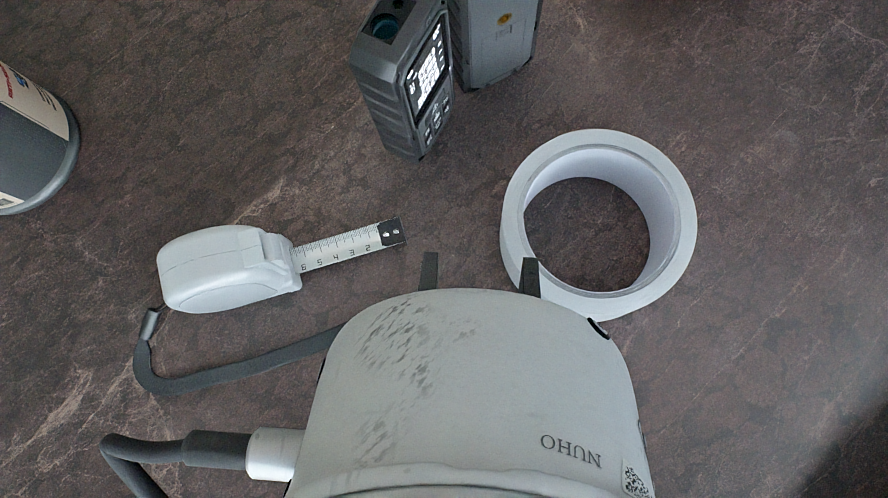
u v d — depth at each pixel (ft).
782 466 1.065
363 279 1.188
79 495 1.140
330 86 1.279
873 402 1.076
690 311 1.131
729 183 1.176
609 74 1.240
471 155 1.225
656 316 1.134
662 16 1.259
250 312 1.190
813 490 1.054
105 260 1.234
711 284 1.139
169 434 1.152
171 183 1.259
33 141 1.163
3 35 1.362
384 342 0.420
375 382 0.397
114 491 1.137
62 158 1.245
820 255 1.136
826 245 1.139
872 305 1.110
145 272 1.222
